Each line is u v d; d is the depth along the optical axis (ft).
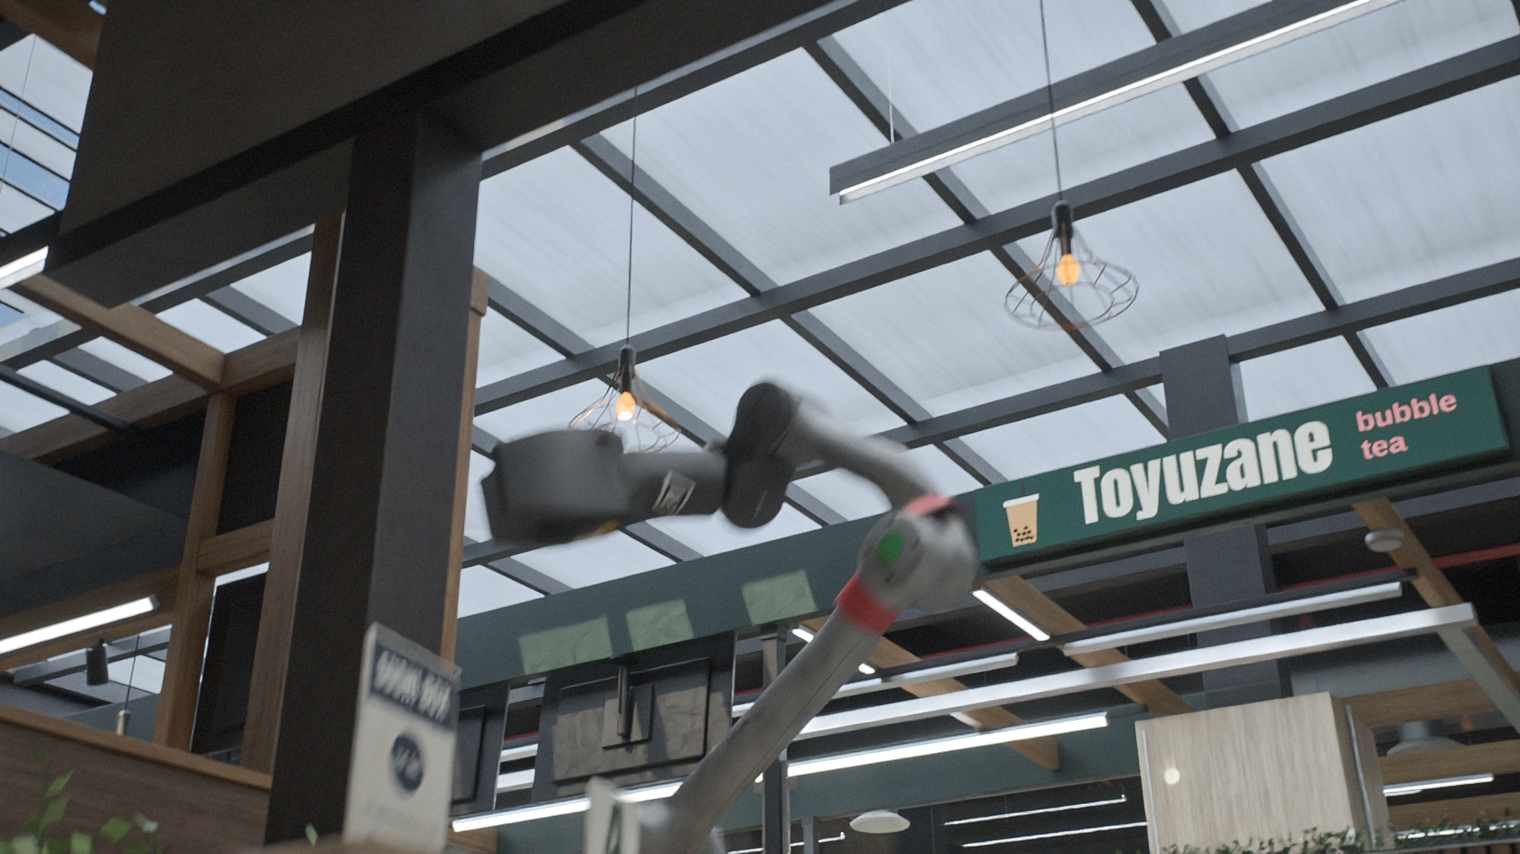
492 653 21.540
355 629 8.238
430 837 3.467
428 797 3.485
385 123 9.800
